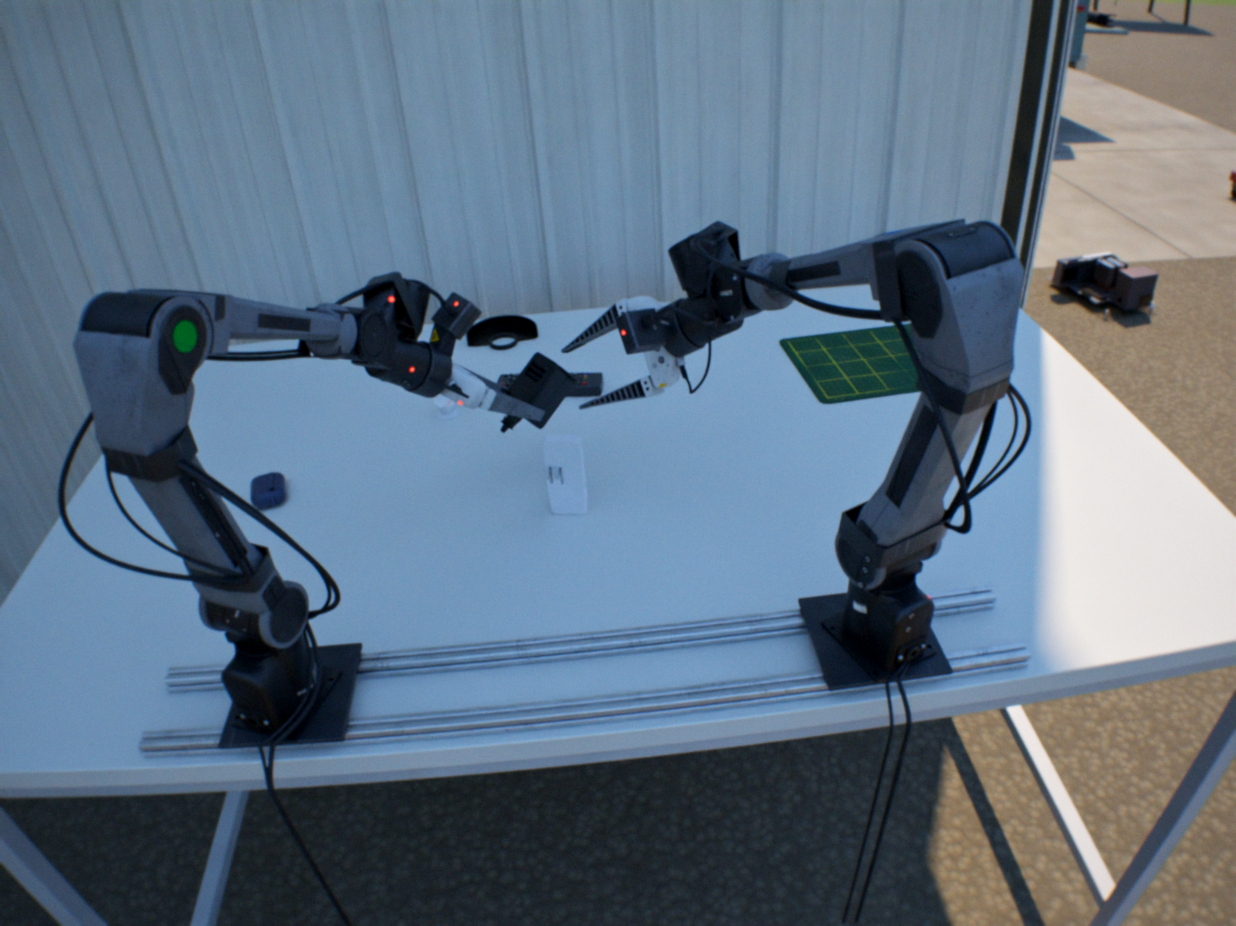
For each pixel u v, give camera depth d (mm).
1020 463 1135
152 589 1023
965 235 603
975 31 1504
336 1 1383
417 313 934
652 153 1584
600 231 1665
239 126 1481
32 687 891
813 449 1193
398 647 927
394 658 892
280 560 1059
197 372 1504
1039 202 1709
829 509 1082
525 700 858
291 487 1190
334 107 1482
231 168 1521
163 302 591
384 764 820
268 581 733
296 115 1479
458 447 1249
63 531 1131
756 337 1480
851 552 787
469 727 816
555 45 1462
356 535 1093
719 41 1483
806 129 1587
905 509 724
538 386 1083
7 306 1605
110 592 1021
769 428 1243
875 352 1408
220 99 1450
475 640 931
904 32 1480
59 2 1320
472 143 1545
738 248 915
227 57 1409
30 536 1935
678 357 972
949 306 586
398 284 902
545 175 1574
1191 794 1060
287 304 1684
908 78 1528
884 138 1606
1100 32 5566
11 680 900
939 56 1524
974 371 610
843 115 1577
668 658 894
